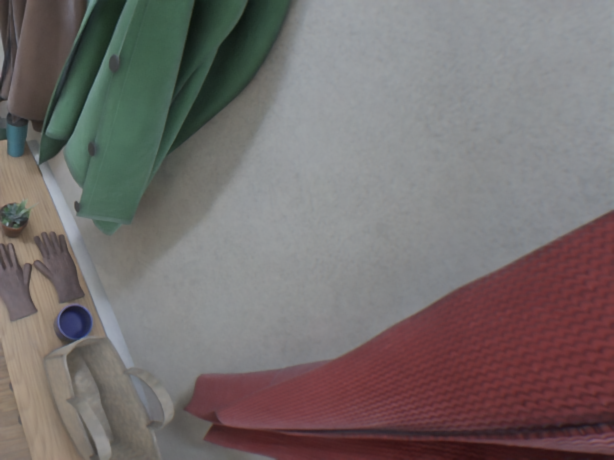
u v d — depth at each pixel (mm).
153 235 425
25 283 636
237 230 246
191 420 282
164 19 170
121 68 212
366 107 72
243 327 224
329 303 110
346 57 79
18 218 689
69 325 567
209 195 291
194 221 323
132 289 506
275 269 187
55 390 425
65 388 350
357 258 86
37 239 726
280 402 81
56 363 400
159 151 290
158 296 417
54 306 607
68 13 470
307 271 144
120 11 221
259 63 171
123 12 201
